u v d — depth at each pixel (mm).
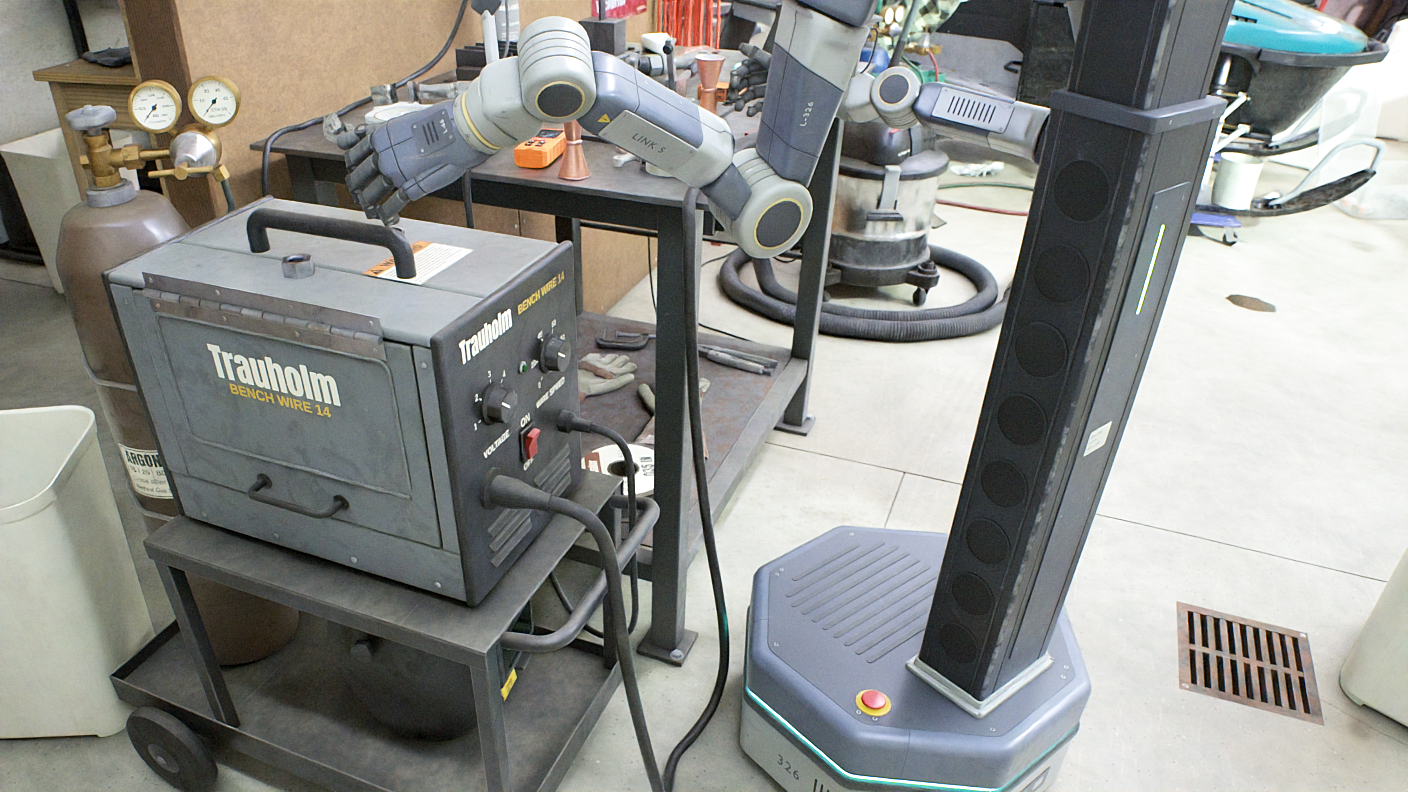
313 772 1357
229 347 1001
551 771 1328
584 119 859
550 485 1180
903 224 2838
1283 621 1802
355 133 923
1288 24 3337
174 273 1017
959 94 1214
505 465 1060
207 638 1315
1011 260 3326
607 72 845
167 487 1306
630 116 862
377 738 1406
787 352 2298
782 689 1359
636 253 3071
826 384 2583
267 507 1133
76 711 1518
